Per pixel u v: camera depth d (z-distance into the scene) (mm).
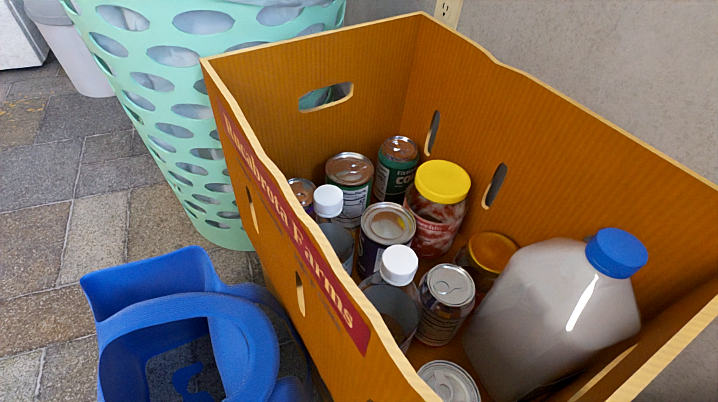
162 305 454
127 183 969
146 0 398
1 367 663
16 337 698
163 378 663
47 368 665
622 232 315
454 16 616
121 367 571
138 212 907
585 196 410
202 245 852
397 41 533
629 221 379
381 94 588
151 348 673
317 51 475
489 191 636
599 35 397
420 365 487
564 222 446
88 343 697
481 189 547
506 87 446
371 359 256
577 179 411
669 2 330
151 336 644
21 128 1095
